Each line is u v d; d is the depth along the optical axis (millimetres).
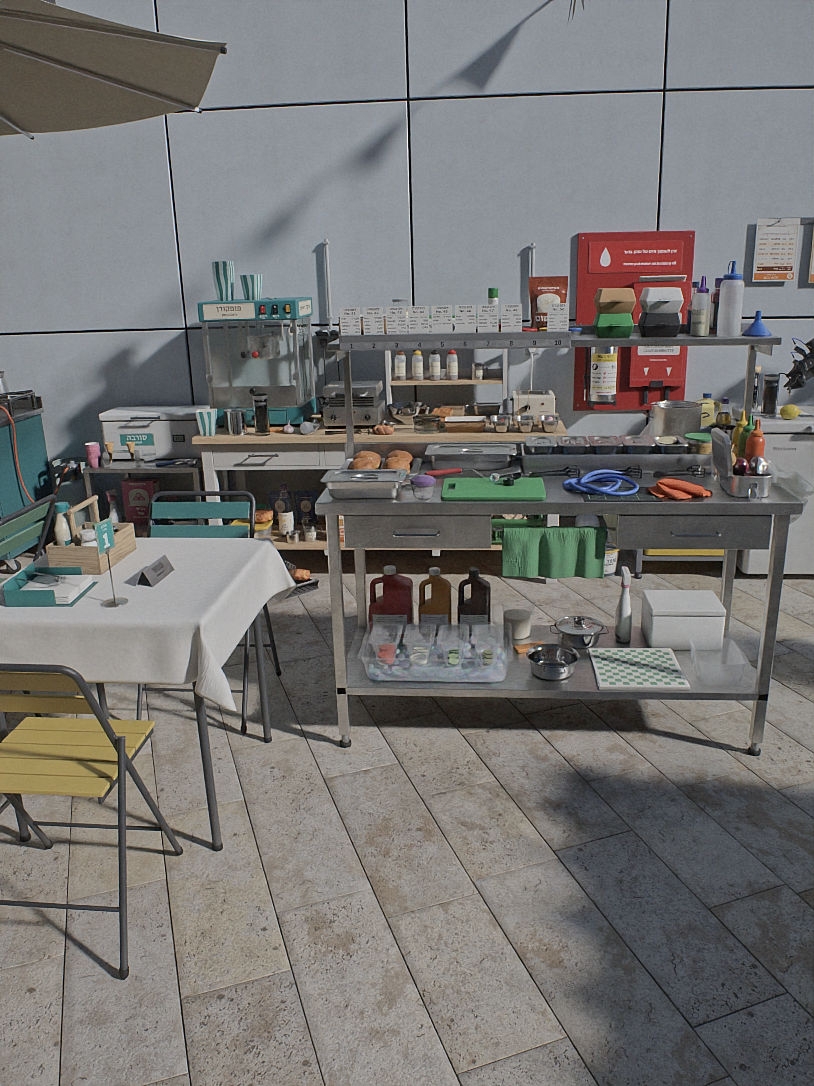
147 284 4817
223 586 2421
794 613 4000
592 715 3152
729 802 2616
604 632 3276
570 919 2166
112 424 4744
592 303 4628
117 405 5059
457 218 4566
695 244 4503
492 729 3076
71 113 2928
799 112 4256
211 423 4336
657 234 4487
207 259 4745
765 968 1991
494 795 2691
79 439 5147
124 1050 1817
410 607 3239
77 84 2685
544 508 2620
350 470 2799
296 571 4438
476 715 3175
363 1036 1844
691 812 2575
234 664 3638
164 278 4799
